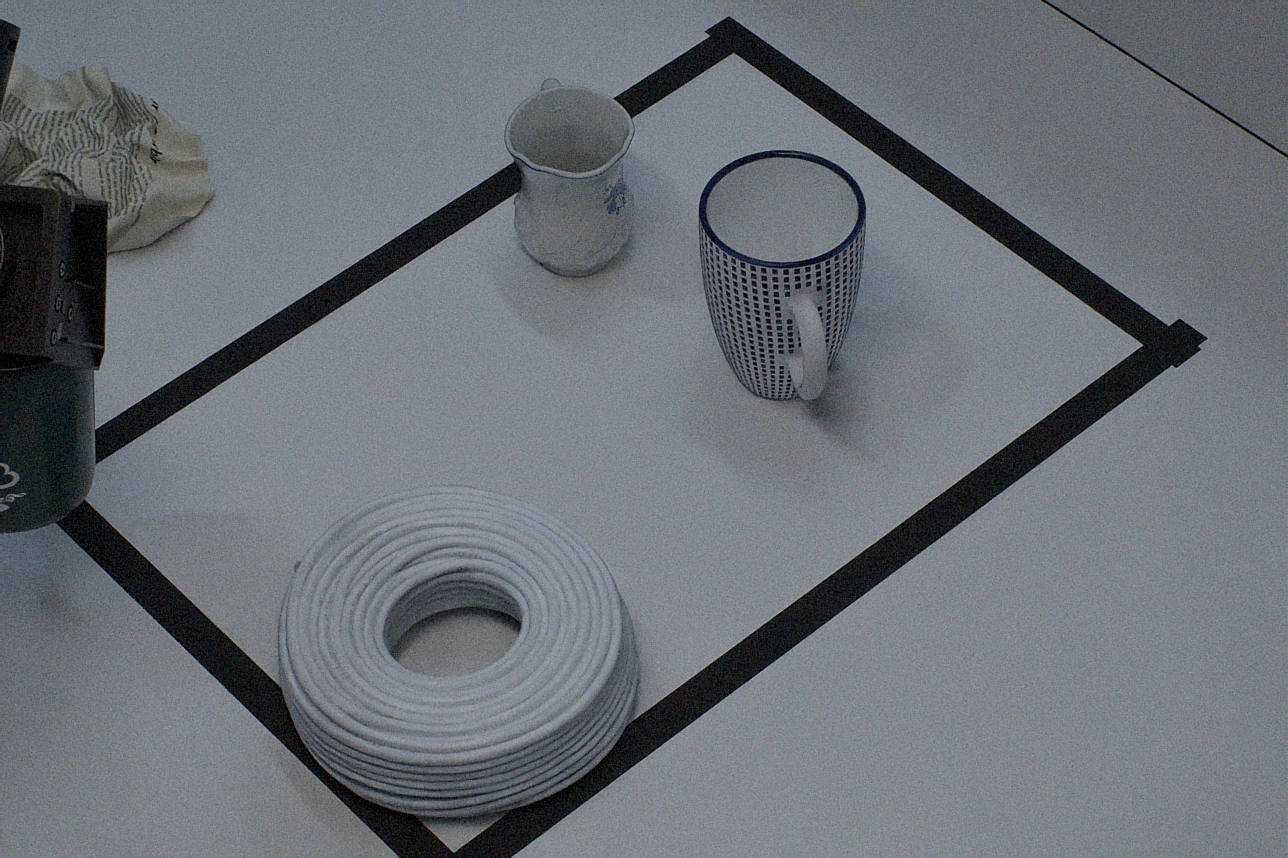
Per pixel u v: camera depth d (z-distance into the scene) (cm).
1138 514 156.1
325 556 148.1
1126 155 173.6
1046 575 153.6
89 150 173.1
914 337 164.7
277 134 176.6
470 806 143.2
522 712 141.9
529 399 162.4
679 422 161.0
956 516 156.2
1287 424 159.8
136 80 180.0
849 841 143.3
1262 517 155.7
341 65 180.4
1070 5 181.0
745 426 160.7
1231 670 149.4
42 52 181.9
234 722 148.8
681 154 174.6
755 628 151.8
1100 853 142.5
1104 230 169.7
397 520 149.6
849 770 146.0
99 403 163.0
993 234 169.7
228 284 168.6
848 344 164.4
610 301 167.0
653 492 157.9
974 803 144.6
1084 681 149.1
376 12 183.5
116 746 148.0
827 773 145.9
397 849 143.6
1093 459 158.6
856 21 181.8
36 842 144.5
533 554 148.2
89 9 184.4
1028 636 151.1
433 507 150.1
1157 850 142.5
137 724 148.9
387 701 142.6
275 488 158.7
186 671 150.9
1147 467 158.1
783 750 146.9
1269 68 170.5
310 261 169.7
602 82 178.8
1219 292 166.3
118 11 184.2
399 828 144.4
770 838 143.5
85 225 136.0
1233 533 155.1
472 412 161.9
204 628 152.7
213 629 152.6
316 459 160.0
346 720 141.9
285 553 155.8
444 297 167.6
